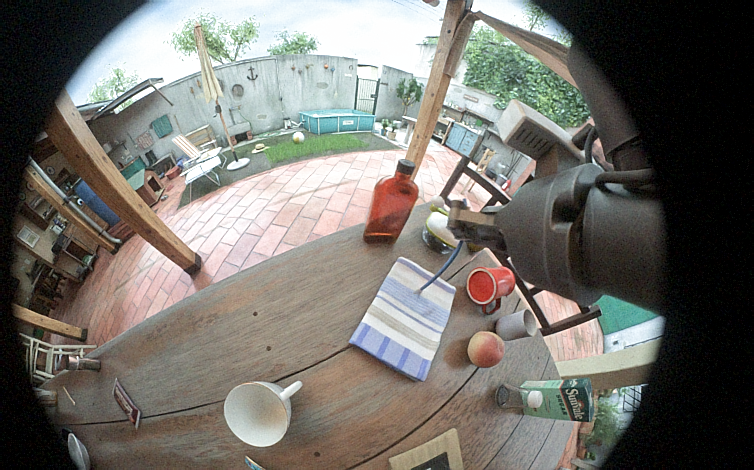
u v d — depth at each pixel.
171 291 1.055
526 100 1.111
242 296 0.310
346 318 0.301
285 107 3.011
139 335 0.222
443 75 0.617
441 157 2.912
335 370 0.251
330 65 2.355
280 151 2.468
